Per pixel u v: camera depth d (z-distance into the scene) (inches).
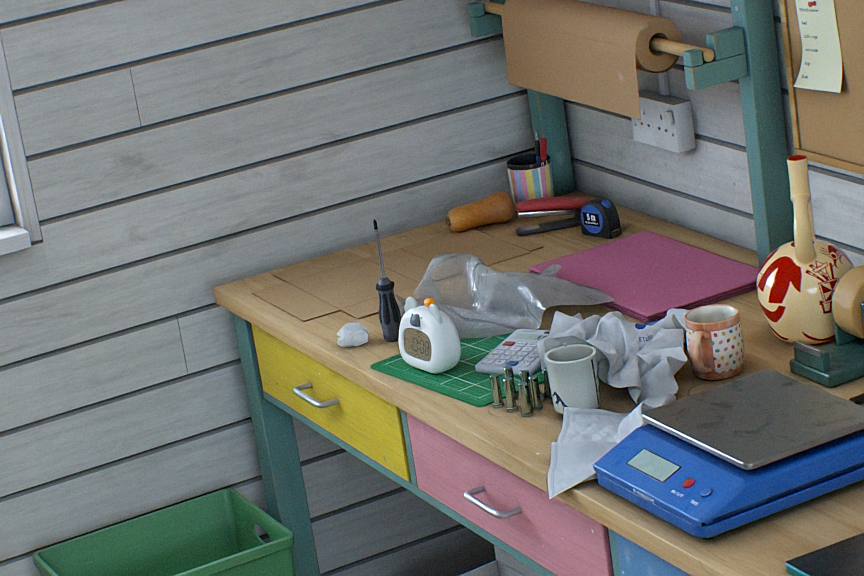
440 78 171.69
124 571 164.60
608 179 168.50
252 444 170.72
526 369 136.21
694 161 157.07
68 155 159.22
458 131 173.37
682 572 113.67
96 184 160.64
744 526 112.44
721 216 155.87
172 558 166.18
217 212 165.44
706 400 119.94
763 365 132.78
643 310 143.21
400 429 141.66
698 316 132.95
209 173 164.50
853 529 110.31
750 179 146.78
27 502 163.21
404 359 140.64
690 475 113.90
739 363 131.55
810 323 133.30
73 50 157.79
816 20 139.03
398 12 168.90
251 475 171.22
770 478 111.84
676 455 115.93
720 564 108.83
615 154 166.57
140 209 162.59
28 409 161.77
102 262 162.08
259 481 171.65
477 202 166.62
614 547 119.99
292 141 167.05
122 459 166.23
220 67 163.18
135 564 164.90
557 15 154.96
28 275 159.68
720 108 152.31
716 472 113.04
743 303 143.45
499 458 127.03
